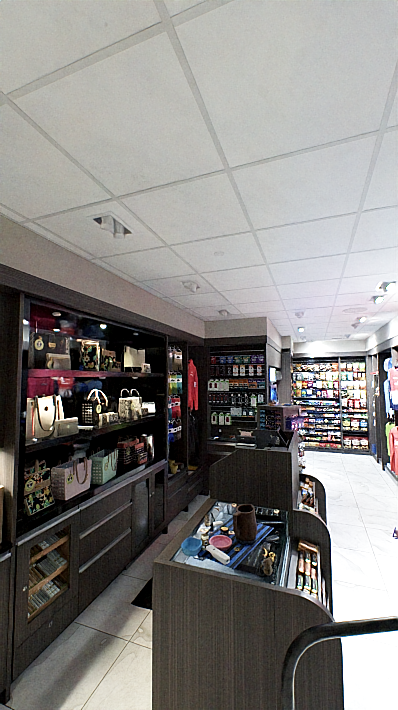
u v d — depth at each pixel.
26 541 1.908
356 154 1.297
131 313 2.990
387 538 3.551
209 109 1.077
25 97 1.030
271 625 1.313
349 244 2.163
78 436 2.372
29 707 1.737
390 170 1.399
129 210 1.715
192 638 1.432
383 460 6.154
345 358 7.927
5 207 1.680
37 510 2.078
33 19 0.806
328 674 1.226
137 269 2.648
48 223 1.861
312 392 8.159
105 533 2.618
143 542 3.183
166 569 1.499
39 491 2.176
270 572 1.413
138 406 3.450
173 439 4.115
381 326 5.605
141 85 0.989
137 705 1.746
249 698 1.326
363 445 7.476
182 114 1.098
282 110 1.082
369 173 1.413
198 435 4.978
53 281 2.102
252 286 3.151
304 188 1.528
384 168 1.386
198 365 5.055
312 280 2.967
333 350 7.726
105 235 2.019
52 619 2.076
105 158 1.316
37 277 1.972
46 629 2.029
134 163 1.347
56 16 0.800
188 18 0.803
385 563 3.073
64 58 0.905
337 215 1.779
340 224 1.889
